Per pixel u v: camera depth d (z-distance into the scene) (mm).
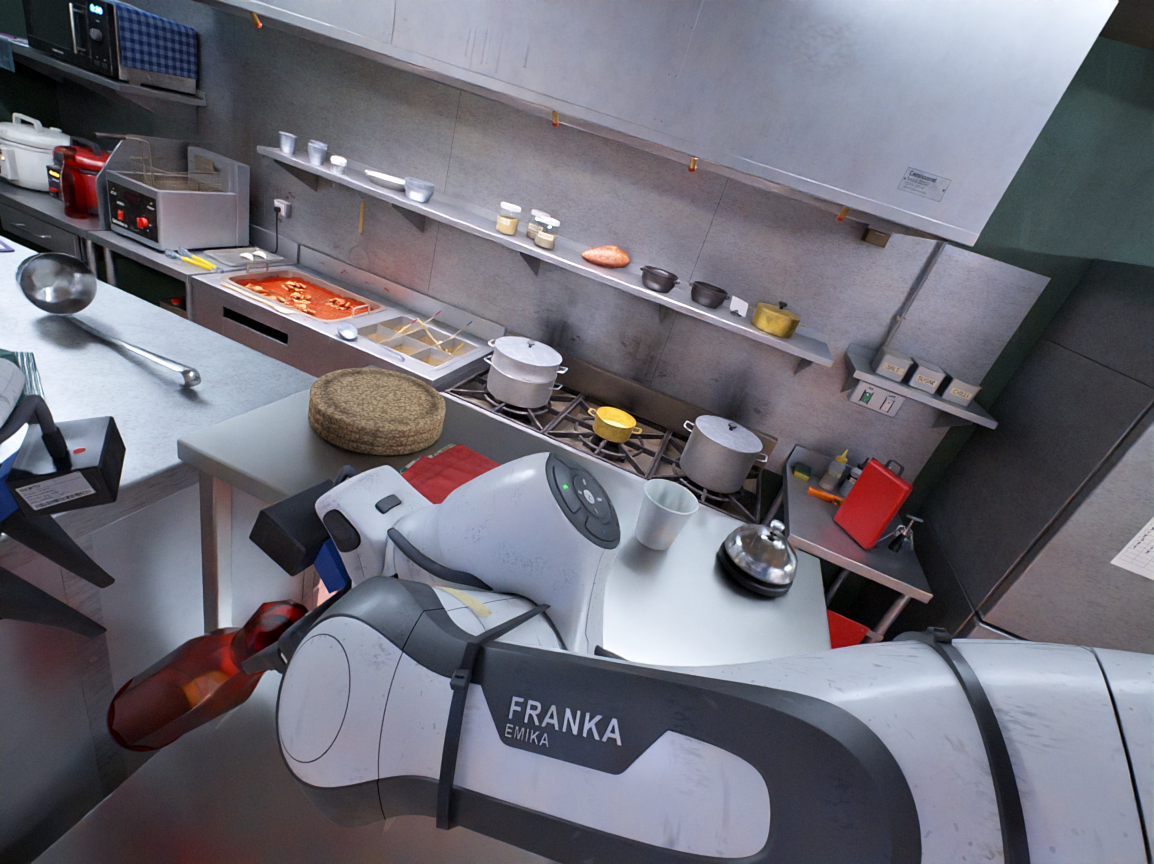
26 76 2836
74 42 2293
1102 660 172
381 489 394
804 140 1281
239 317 2617
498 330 2632
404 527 364
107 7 2240
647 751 168
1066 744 151
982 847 145
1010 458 1863
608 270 2218
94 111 2926
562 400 2489
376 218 2641
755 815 152
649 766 166
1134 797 139
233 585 750
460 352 2611
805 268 2149
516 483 318
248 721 737
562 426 2386
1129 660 170
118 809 618
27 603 363
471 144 2376
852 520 2002
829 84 1229
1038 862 141
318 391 602
